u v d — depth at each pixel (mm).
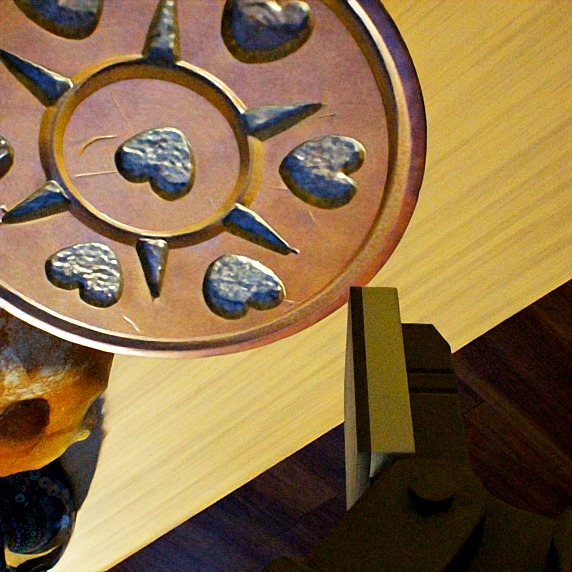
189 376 354
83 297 229
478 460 1607
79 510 399
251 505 1685
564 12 272
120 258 222
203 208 214
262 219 215
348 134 202
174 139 205
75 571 422
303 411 363
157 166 209
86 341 237
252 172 209
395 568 105
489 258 321
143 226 217
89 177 210
